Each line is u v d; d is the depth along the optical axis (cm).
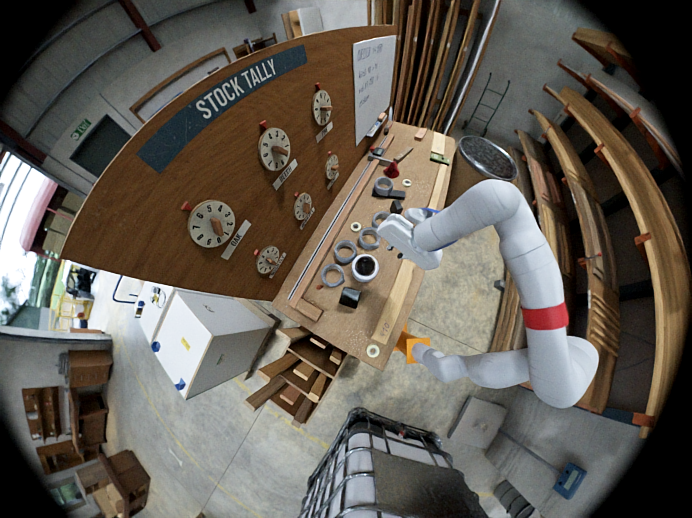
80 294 222.5
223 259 38.8
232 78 18.5
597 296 32.8
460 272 146.5
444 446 91.7
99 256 13.0
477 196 17.5
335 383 132.3
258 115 27.8
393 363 130.8
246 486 94.4
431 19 65.5
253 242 47.0
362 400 123.4
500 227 19.5
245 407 132.6
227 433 122.4
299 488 92.8
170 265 25.8
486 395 101.0
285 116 34.0
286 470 102.9
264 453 111.9
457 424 93.7
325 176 68.1
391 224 35.5
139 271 20.0
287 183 48.7
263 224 47.6
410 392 118.8
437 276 149.8
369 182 90.1
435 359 47.8
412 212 32.4
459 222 22.4
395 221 35.2
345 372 134.6
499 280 128.0
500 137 195.2
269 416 127.3
